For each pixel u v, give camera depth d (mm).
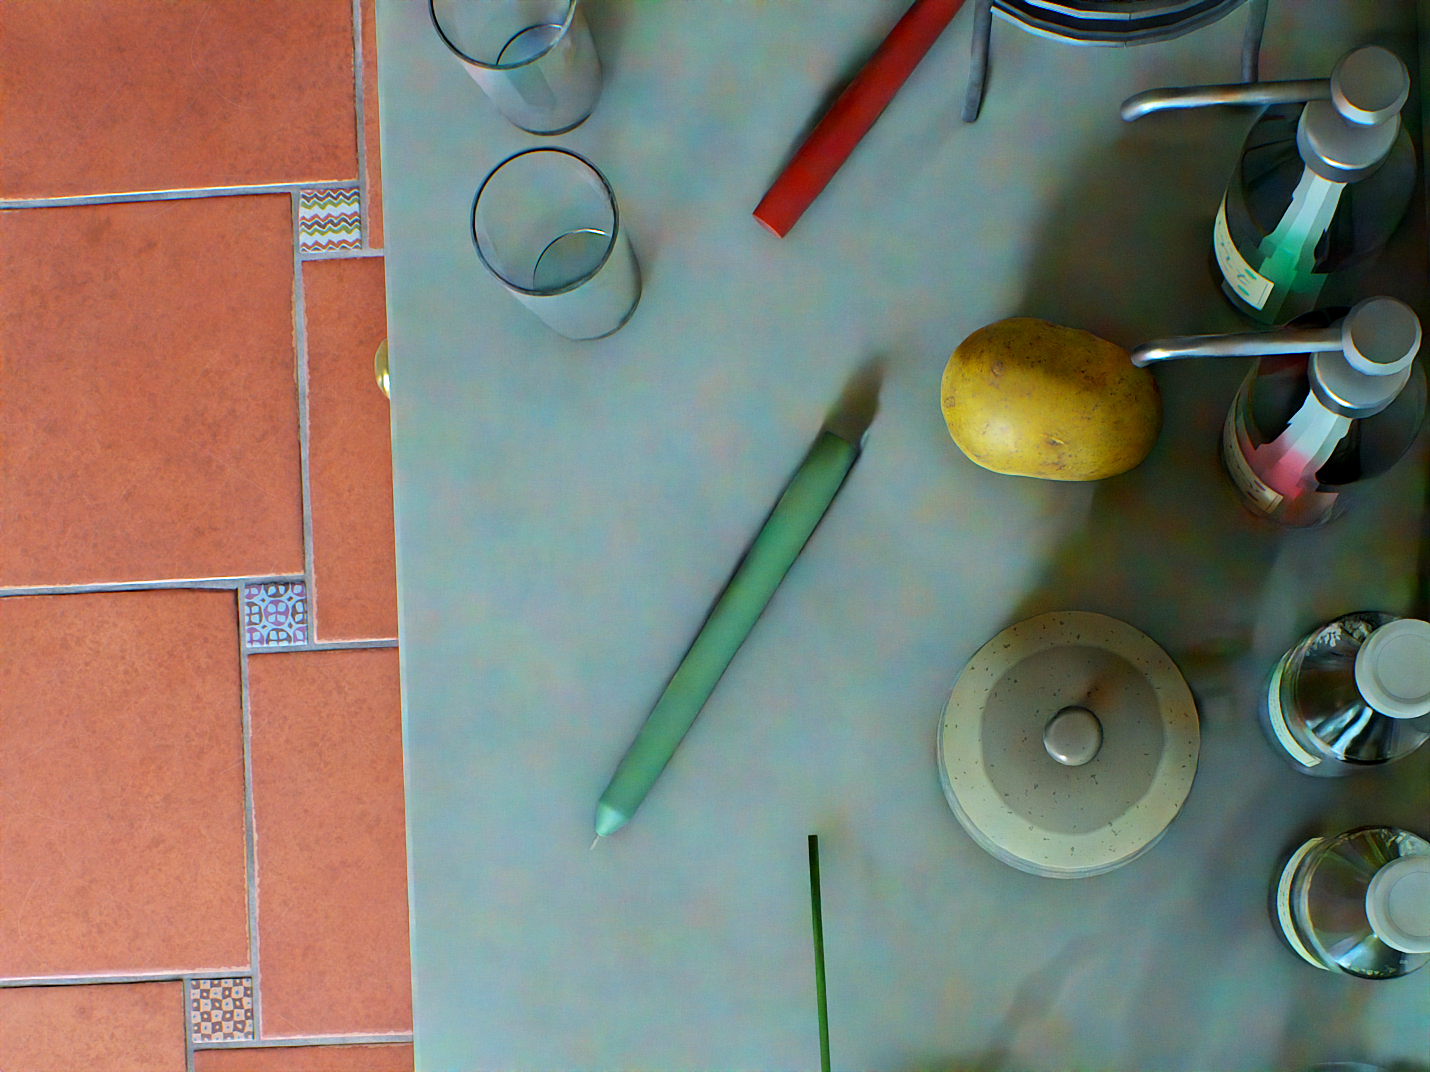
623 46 1325
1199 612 1299
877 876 1307
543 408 1324
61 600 2220
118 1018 2208
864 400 1312
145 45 2226
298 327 2213
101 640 2216
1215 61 1304
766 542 1294
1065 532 1304
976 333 1257
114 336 2222
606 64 1325
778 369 1316
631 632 1318
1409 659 1041
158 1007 2206
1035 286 1308
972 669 1181
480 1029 1319
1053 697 1170
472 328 1327
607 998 1315
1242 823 1295
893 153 1314
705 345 1319
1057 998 1299
